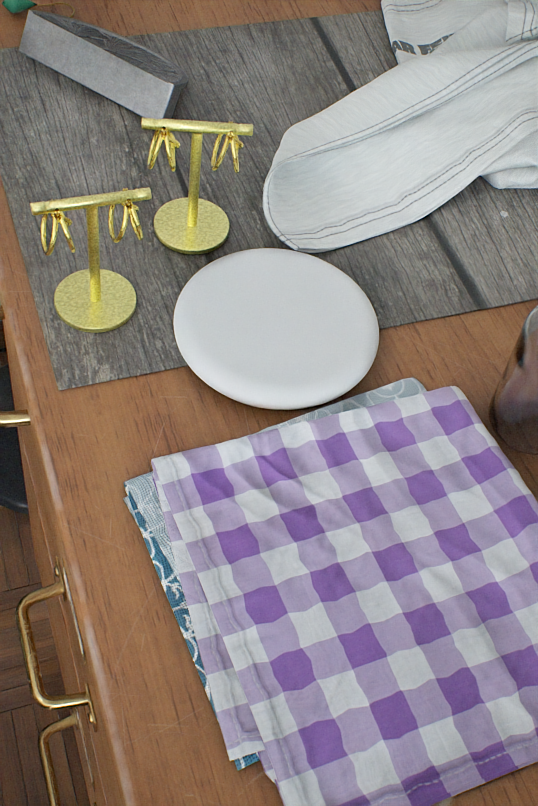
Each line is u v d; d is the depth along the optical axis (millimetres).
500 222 604
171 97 607
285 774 399
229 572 445
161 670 426
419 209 597
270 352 511
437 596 449
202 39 677
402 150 613
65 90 632
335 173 605
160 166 602
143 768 402
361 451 489
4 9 676
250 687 416
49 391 502
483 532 469
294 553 454
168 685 422
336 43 690
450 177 604
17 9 667
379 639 434
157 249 563
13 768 1240
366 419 498
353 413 498
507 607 449
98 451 485
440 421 503
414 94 621
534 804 410
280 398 498
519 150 601
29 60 646
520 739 420
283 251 554
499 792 411
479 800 408
